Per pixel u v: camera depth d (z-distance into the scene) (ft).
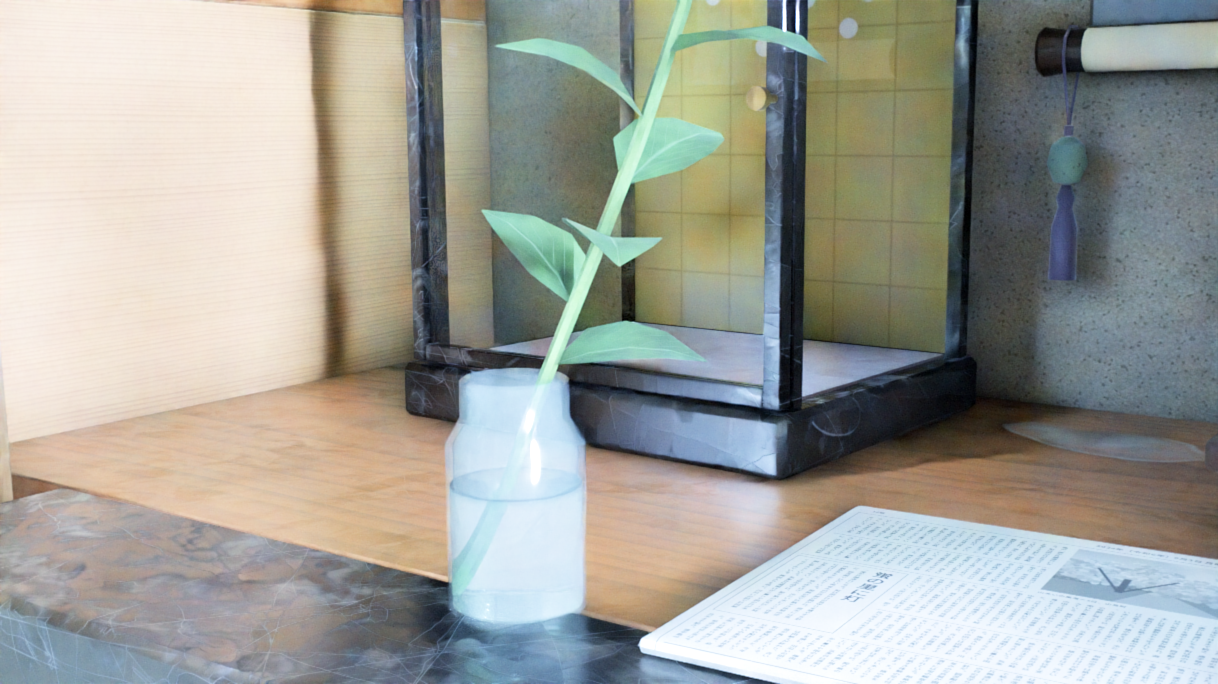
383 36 3.537
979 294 3.133
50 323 2.854
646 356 1.656
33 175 2.797
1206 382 2.876
